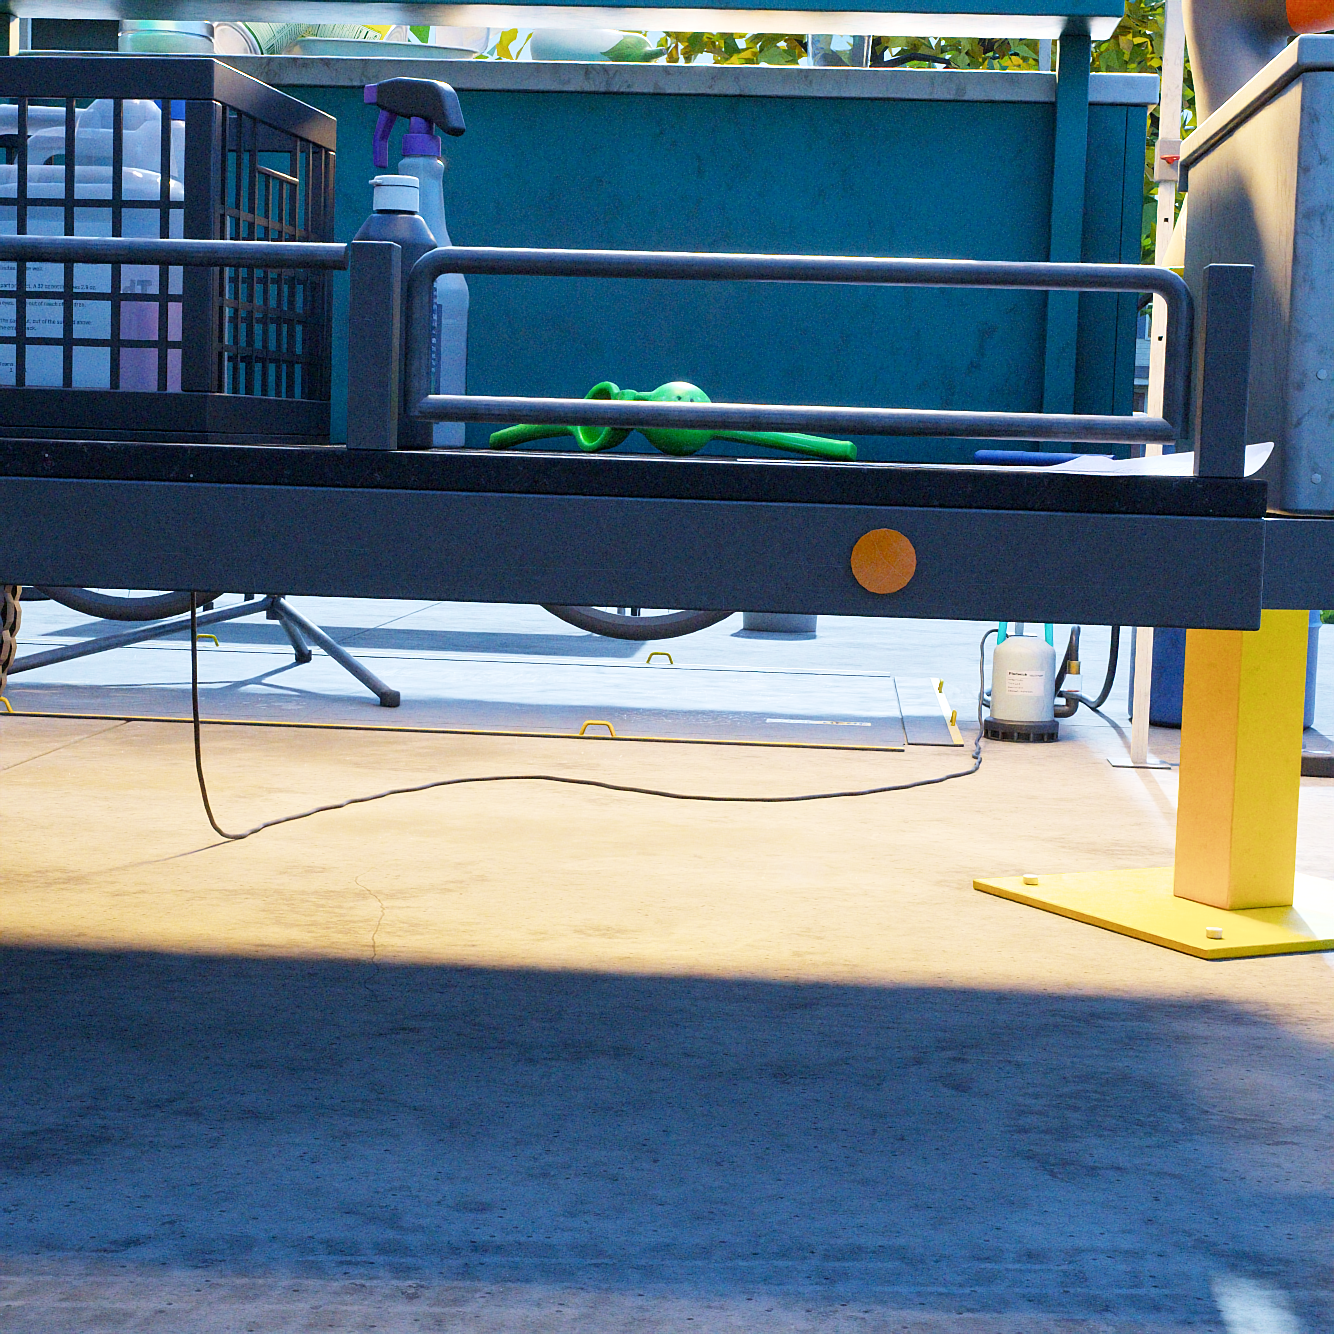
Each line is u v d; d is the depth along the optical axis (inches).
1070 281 64.71
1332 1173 73.68
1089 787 157.66
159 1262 62.52
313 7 92.39
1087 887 118.31
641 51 100.22
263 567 66.41
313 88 96.63
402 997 92.77
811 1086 81.77
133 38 99.03
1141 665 168.96
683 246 96.08
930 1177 71.97
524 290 96.68
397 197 70.41
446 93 81.59
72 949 99.36
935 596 65.17
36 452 66.60
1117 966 102.59
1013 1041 88.93
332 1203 67.75
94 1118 75.29
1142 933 108.19
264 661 223.90
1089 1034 90.38
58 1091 78.20
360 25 104.27
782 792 150.90
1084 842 135.18
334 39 102.83
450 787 148.47
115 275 72.19
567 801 144.28
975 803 148.84
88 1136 73.37
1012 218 95.08
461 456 65.78
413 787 146.23
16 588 123.72
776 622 280.35
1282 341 76.68
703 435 79.90
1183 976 101.03
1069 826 140.83
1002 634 182.59
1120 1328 60.00
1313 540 71.40
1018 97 94.54
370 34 104.16
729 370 96.36
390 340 65.86
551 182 96.25
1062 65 93.09
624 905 112.56
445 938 103.90
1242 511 64.40
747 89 95.26
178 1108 76.70
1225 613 64.66
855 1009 93.19
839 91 95.01
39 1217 65.76
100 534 66.63
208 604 282.67
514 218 96.47
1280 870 114.58
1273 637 113.09
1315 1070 86.10
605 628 199.78
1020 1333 59.44
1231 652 112.88
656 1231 66.24
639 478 65.48
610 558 65.71
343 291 97.20
